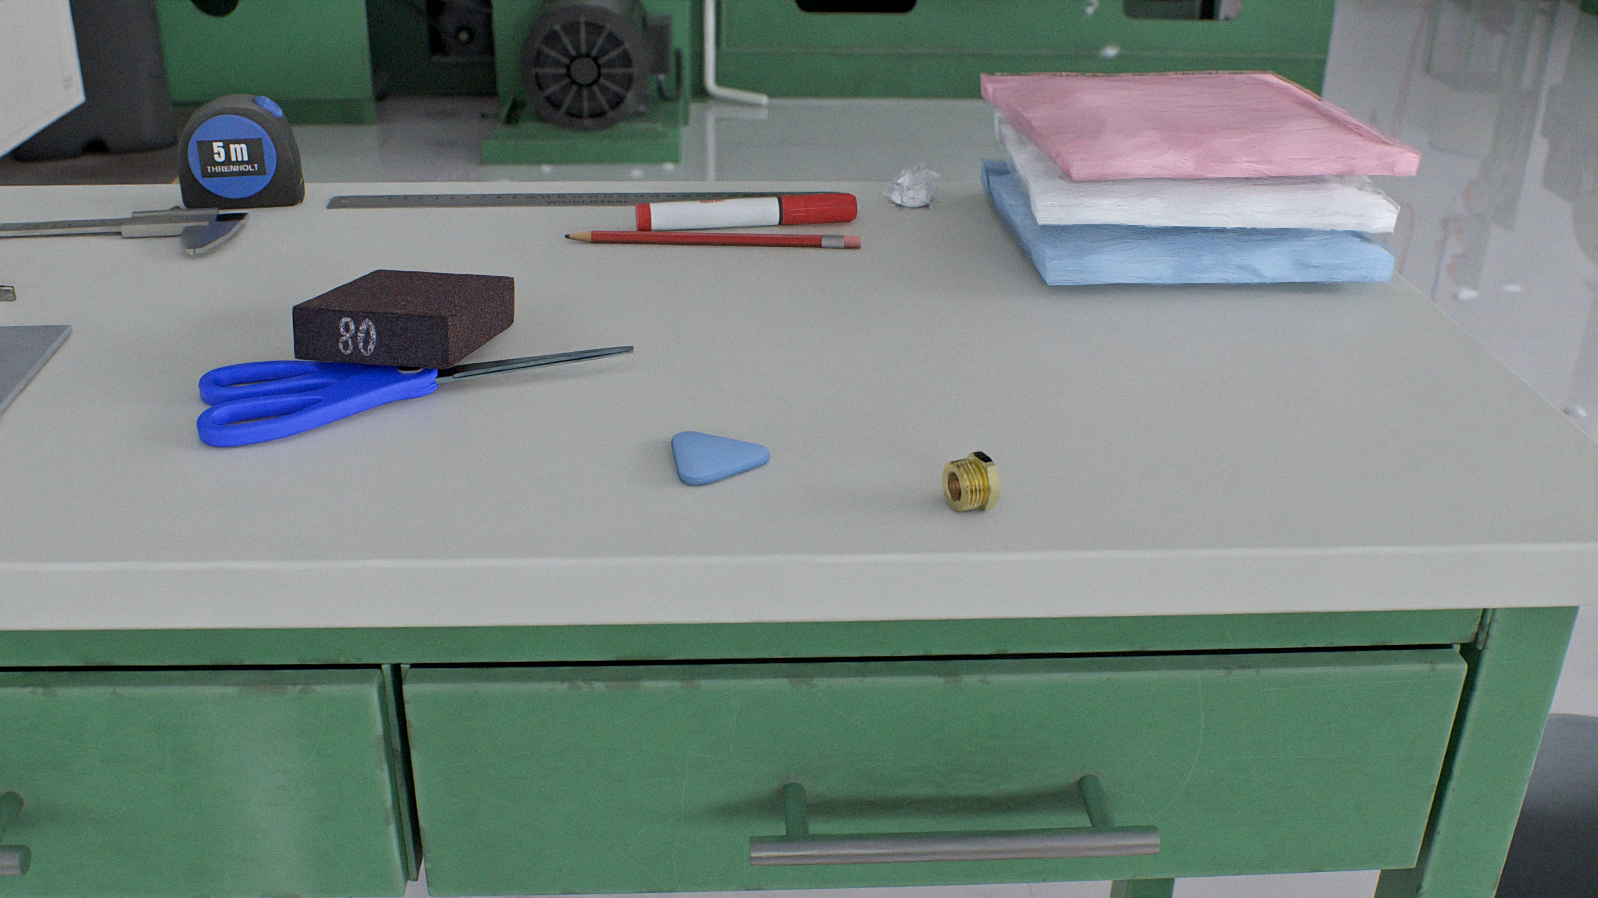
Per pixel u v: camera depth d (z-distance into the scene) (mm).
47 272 849
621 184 1015
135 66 3688
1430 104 4744
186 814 643
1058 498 627
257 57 4146
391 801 647
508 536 591
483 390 713
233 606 576
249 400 675
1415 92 4890
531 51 3689
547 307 811
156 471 634
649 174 3859
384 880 664
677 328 787
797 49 4539
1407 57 5394
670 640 635
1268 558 592
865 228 940
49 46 2659
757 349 763
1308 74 4664
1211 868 687
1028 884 1568
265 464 642
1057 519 611
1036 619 641
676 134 3909
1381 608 606
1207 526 608
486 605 582
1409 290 860
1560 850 1174
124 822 643
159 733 624
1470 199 3815
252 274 850
